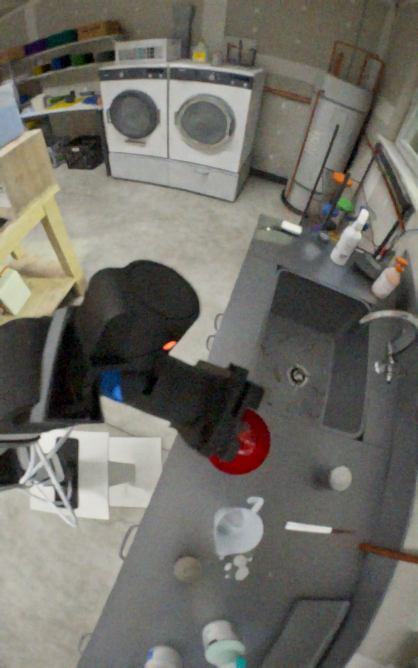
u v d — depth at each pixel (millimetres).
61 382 165
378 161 1197
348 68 1228
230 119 1695
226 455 209
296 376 1015
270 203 2543
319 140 1757
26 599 901
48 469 221
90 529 1208
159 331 155
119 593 449
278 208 2512
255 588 470
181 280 184
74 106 1995
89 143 3006
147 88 1636
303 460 630
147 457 1421
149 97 1702
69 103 2069
